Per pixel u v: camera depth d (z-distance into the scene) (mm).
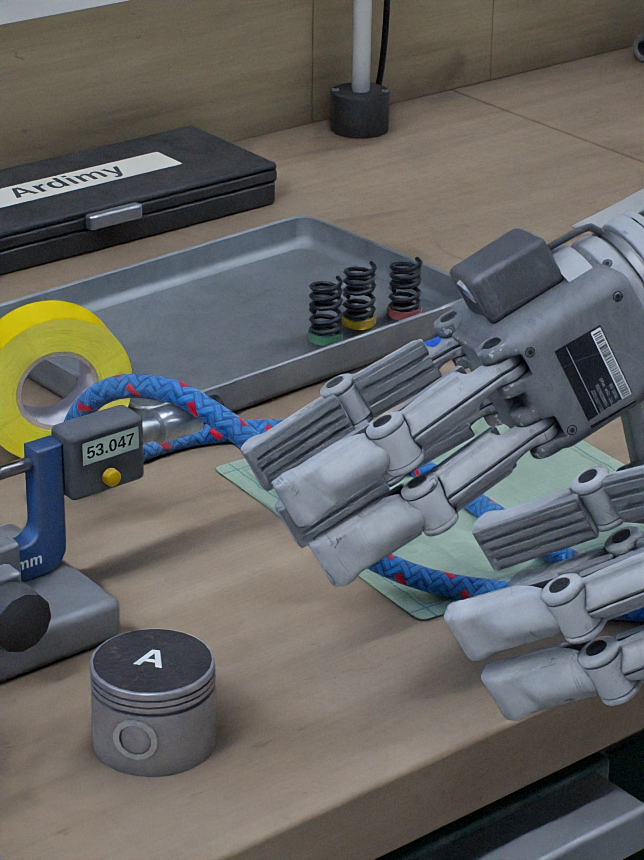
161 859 859
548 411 888
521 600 803
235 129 1618
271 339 1296
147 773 906
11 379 1128
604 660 799
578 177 1562
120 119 1550
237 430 1013
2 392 1129
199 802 892
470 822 989
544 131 1652
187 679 899
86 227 1413
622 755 2181
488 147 1618
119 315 1325
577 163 1589
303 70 1638
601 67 1799
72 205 1415
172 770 908
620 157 1602
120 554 1072
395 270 1300
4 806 888
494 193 1531
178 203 1453
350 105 1621
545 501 853
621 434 1197
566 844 982
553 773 1024
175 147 1518
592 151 1613
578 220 1486
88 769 912
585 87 1750
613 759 2174
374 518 884
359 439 875
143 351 1279
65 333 1129
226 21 1577
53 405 1171
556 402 887
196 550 1077
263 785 903
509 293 897
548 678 816
